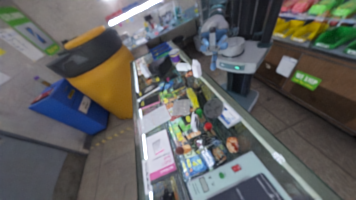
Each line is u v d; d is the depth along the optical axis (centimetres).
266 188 25.9
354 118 86.5
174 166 37.0
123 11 226.9
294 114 119.7
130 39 232.9
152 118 53.5
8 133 109.4
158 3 237.8
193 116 39.7
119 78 145.3
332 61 83.1
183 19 209.4
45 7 192.0
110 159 157.3
